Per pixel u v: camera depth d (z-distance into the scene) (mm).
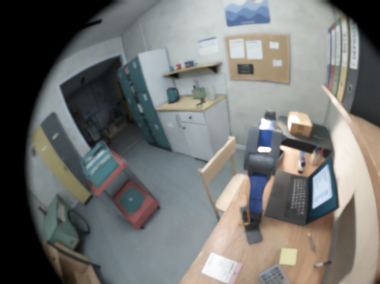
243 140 2025
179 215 1462
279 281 370
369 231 212
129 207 1343
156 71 1480
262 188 390
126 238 1247
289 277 381
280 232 542
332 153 836
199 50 1284
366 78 123
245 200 699
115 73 3362
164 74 1556
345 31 106
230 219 632
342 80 229
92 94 3815
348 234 336
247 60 1148
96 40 892
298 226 541
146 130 2299
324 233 476
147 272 964
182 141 1966
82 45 691
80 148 1647
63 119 1125
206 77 1545
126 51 1662
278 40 828
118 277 857
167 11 879
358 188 377
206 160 1936
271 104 1411
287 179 734
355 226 310
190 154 2099
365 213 274
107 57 1406
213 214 1433
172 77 1785
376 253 130
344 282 193
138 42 1427
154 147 2612
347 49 141
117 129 3797
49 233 467
